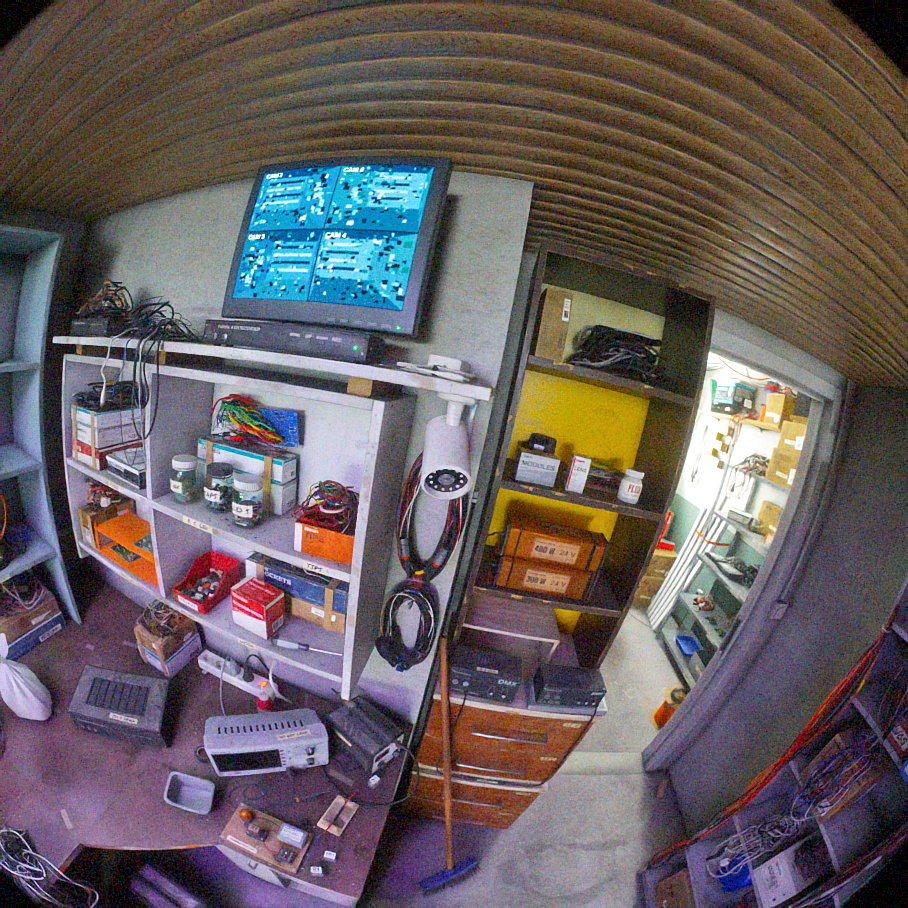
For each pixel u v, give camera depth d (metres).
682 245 0.669
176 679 0.826
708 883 0.423
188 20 0.131
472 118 0.437
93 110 0.227
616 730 1.791
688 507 3.501
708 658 2.231
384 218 0.523
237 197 0.699
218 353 0.523
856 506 0.841
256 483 0.654
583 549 0.937
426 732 0.975
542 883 0.805
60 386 0.892
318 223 0.538
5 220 0.384
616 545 1.118
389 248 0.533
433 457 0.489
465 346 0.709
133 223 0.751
